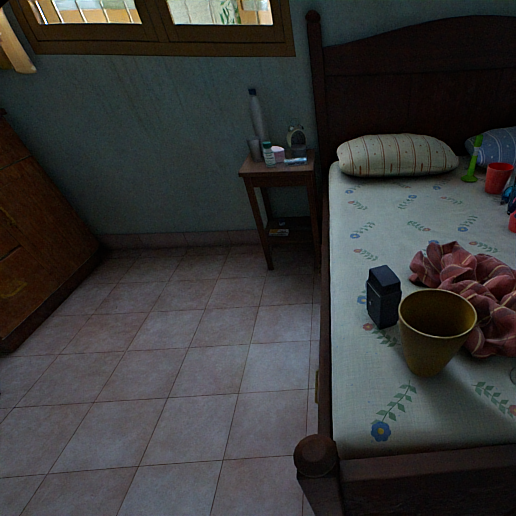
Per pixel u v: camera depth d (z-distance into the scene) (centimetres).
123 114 158.6
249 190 154.5
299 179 152.9
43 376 135.4
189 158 173.7
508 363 68.4
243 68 148.2
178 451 110.8
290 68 149.0
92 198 186.8
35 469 107.5
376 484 50.8
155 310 165.5
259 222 167.1
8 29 130.2
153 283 182.6
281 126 165.2
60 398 127.4
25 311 146.5
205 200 190.7
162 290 177.7
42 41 139.8
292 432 115.3
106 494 101.2
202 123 162.5
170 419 119.8
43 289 155.5
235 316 161.2
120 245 208.4
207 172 179.3
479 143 133.3
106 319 160.8
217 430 116.3
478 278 82.7
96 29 137.8
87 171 176.4
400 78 150.6
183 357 142.0
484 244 104.6
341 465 51.0
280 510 96.9
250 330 153.7
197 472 105.5
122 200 188.3
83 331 154.7
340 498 52.8
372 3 136.2
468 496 65.7
